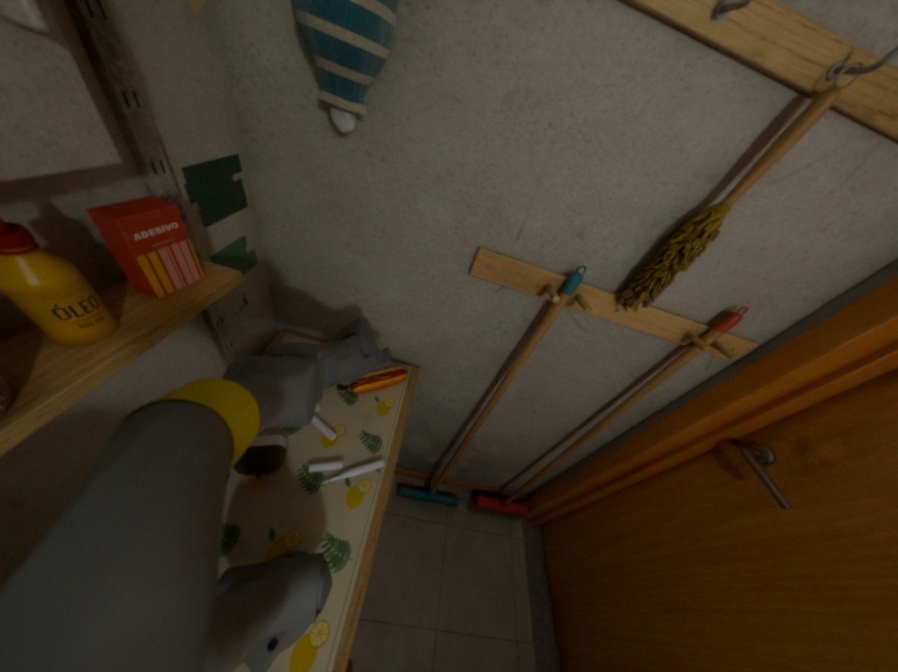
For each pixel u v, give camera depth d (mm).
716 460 713
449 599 1045
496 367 742
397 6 325
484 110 382
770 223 443
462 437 1025
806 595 515
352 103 333
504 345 683
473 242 512
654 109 364
